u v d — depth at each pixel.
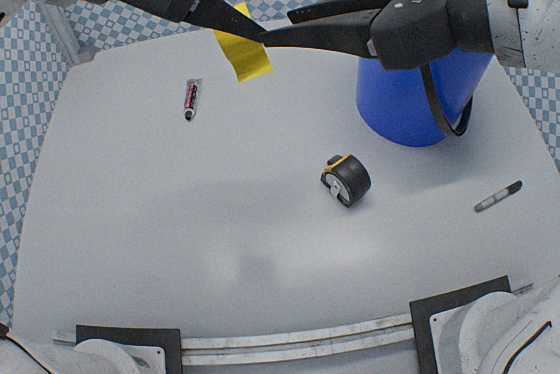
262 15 0.837
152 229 0.573
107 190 0.616
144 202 0.600
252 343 0.439
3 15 0.161
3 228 0.513
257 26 0.339
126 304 0.506
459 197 0.579
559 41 0.140
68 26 0.736
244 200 0.595
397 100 0.548
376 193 0.591
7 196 0.539
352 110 0.686
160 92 0.737
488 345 0.309
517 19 0.153
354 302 0.500
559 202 0.556
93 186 0.622
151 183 0.620
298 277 0.525
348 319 0.487
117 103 0.731
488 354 0.196
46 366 0.196
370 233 0.555
